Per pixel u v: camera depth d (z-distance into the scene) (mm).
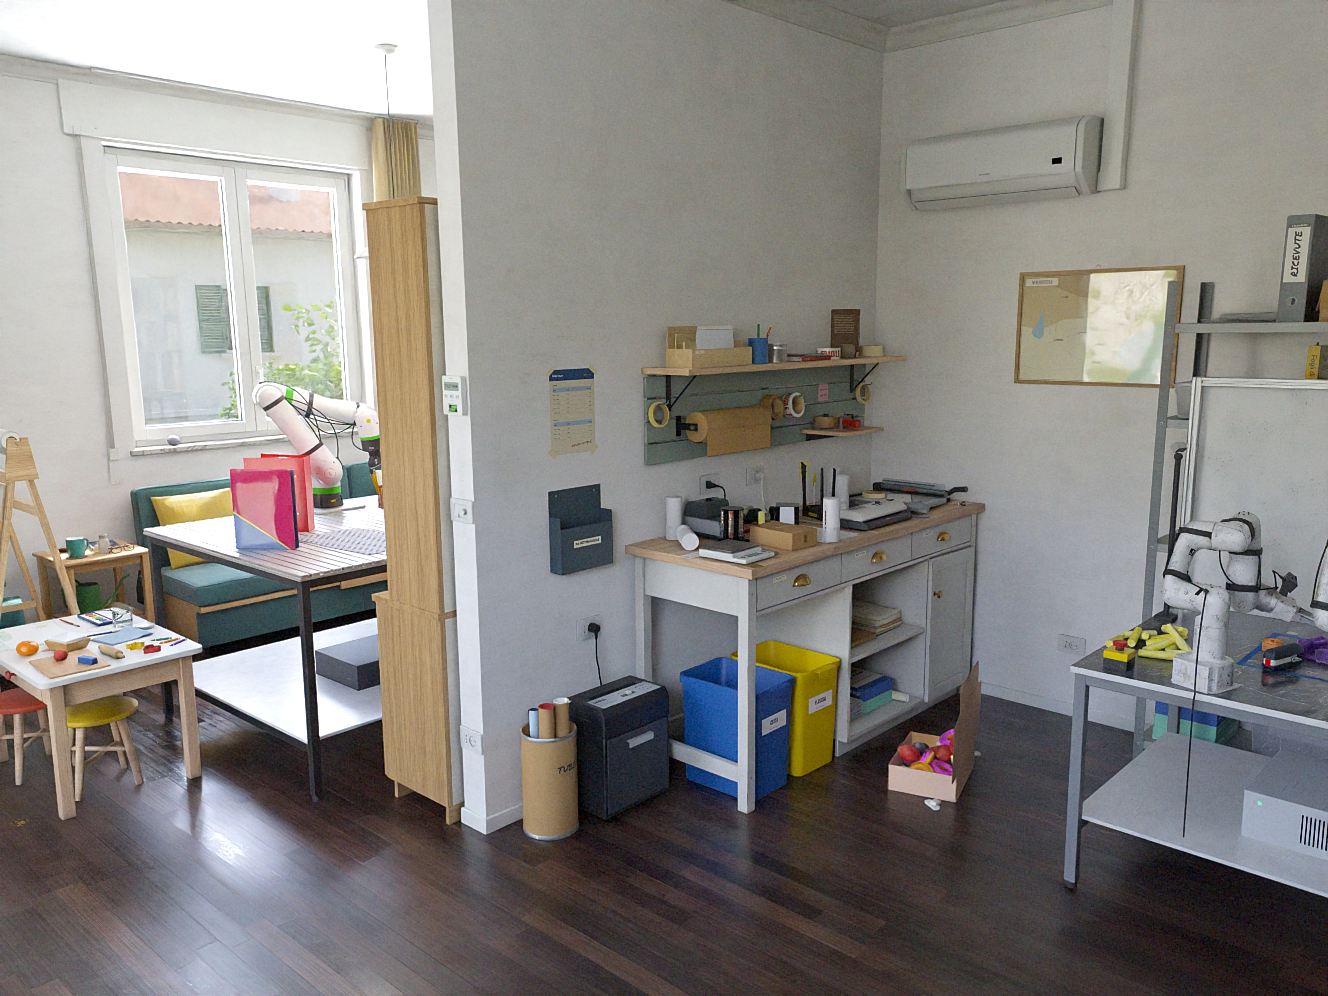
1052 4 4293
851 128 4732
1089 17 4230
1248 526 3008
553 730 3547
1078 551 4539
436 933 3050
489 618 3533
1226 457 3682
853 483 5085
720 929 3054
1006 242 4572
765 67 4251
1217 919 3111
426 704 3674
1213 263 4042
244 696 4325
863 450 5116
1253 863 2974
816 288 4680
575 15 3512
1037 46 4380
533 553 3642
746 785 3735
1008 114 4496
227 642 5815
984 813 3753
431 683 3635
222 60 5294
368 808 3827
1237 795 3386
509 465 3520
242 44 4987
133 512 5858
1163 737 3841
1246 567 3060
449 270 3350
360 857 3482
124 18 4584
